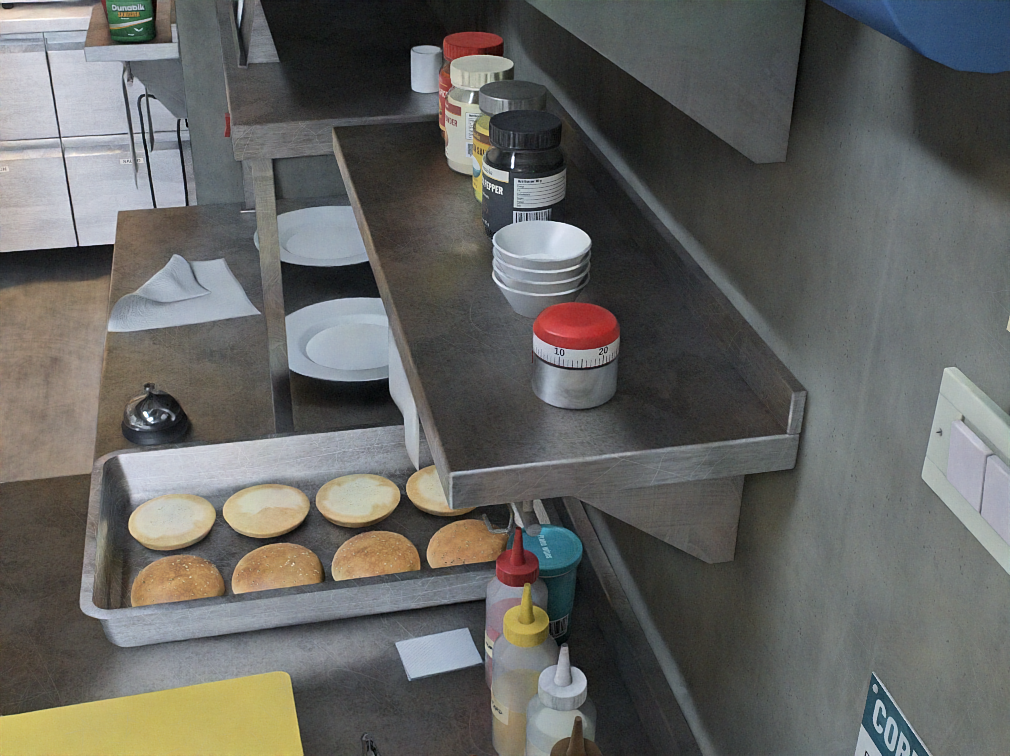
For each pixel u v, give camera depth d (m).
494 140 1.113
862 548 0.813
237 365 1.895
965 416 0.668
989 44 0.494
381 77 1.660
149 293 2.044
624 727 1.263
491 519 1.562
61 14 3.711
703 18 0.798
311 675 1.322
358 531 1.537
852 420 0.809
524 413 0.899
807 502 0.888
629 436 0.874
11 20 3.653
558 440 0.868
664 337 1.002
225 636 1.373
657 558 1.238
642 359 0.970
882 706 0.801
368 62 1.720
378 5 2.001
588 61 1.302
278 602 1.355
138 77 2.429
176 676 1.318
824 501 0.861
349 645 1.363
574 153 1.336
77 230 4.015
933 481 0.706
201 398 1.810
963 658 0.707
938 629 0.730
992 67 0.499
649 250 1.127
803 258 0.856
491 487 0.843
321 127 1.510
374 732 1.253
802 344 0.871
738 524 1.020
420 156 1.357
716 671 1.104
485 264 1.118
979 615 0.687
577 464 0.849
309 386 1.843
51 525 1.543
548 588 1.307
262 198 1.549
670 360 0.969
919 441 0.731
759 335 0.932
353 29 1.871
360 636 1.375
